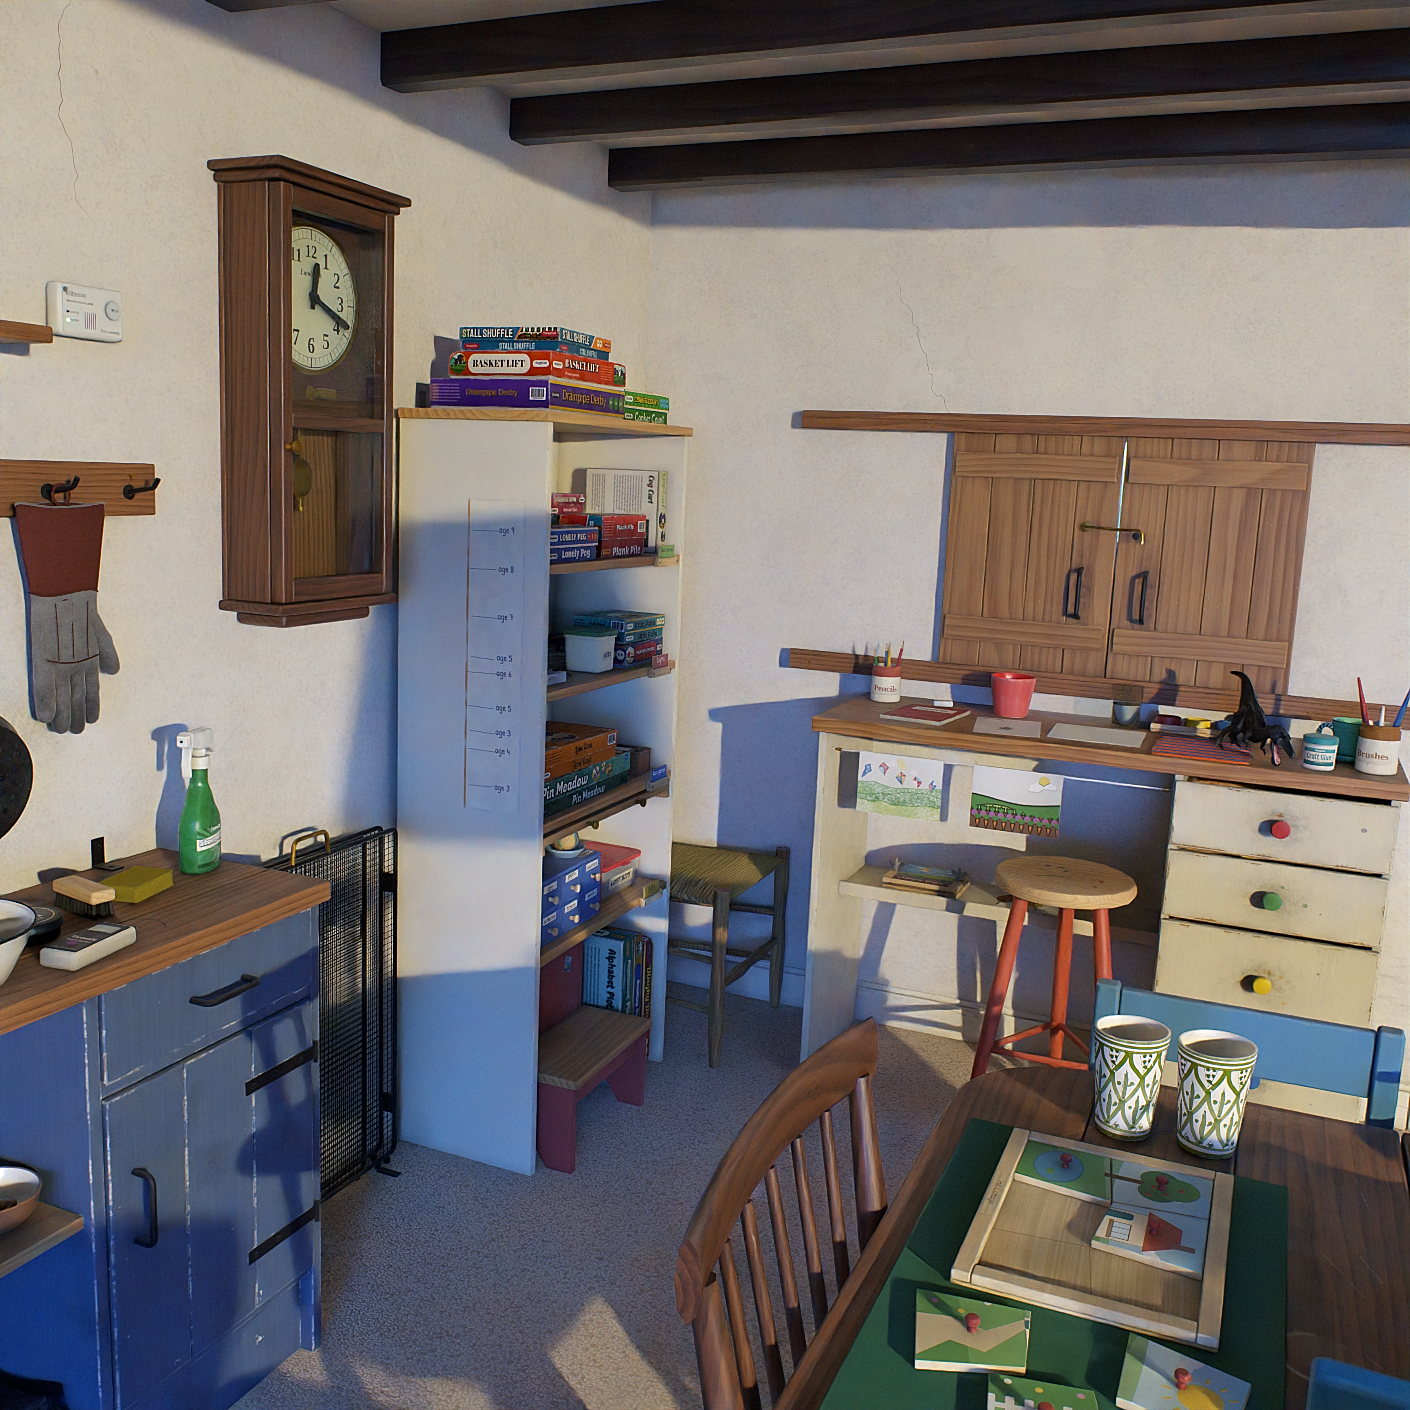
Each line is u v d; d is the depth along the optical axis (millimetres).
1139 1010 1715
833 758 3222
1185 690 3170
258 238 2161
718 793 3754
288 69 2302
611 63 2343
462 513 2626
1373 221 2928
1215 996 2857
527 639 2605
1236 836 2797
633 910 3312
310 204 2195
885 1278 1204
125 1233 1773
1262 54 2334
